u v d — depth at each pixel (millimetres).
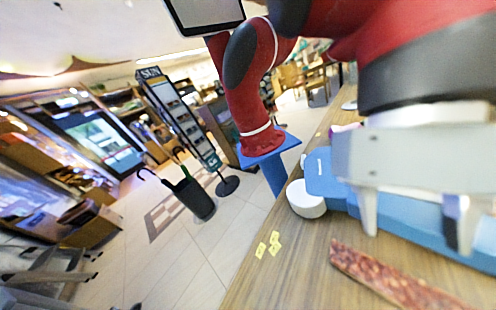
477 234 141
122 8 2203
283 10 128
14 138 2542
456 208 133
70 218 1804
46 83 3144
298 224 239
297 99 4021
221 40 364
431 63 111
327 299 163
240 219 1321
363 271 161
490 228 142
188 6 312
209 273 1049
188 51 4664
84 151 4231
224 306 195
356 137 133
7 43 2071
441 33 109
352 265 168
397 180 126
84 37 2404
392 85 125
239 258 1038
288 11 127
